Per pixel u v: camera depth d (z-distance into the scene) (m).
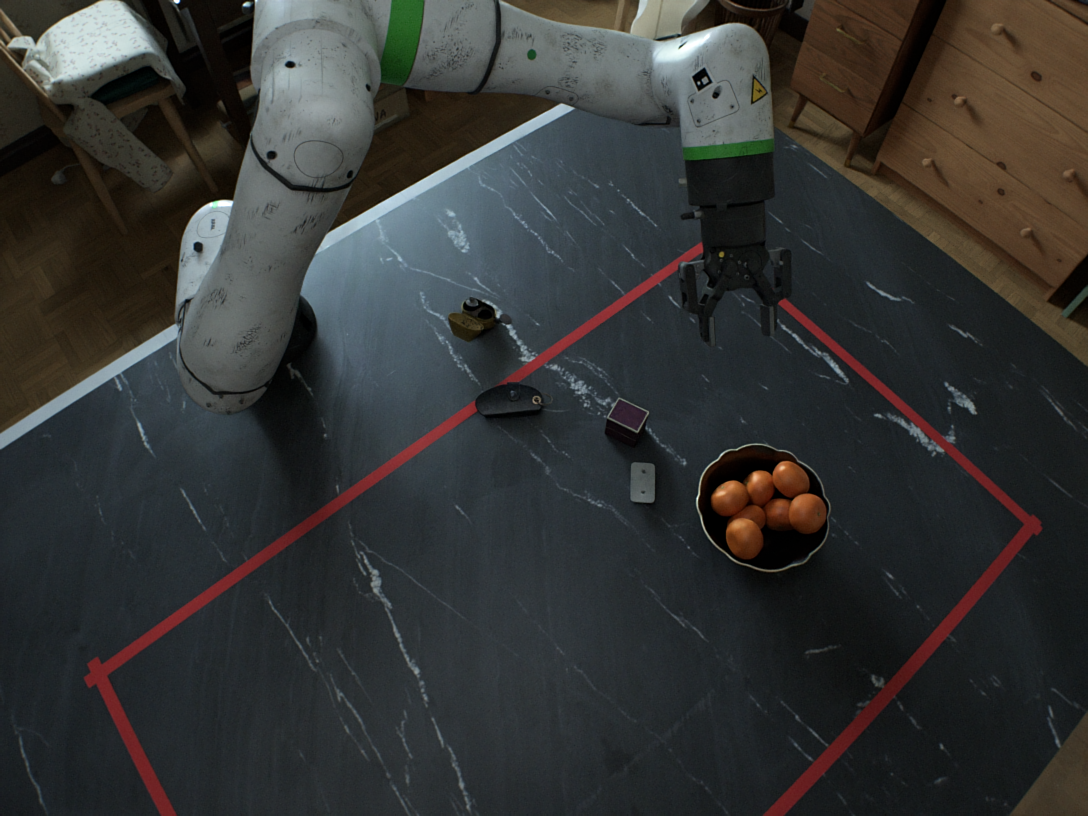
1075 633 0.956
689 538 1.034
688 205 1.341
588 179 1.373
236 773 0.882
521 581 1.006
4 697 0.918
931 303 1.233
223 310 0.808
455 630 0.973
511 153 1.408
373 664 0.951
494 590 1.000
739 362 1.176
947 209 2.394
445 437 1.113
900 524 1.040
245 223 0.718
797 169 1.388
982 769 0.875
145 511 1.054
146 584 1.000
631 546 1.029
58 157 2.601
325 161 0.650
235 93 2.149
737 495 0.978
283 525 1.045
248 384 0.907
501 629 0.974
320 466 1.090
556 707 0.925
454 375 1.166
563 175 1.378
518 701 0.929
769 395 1.146
